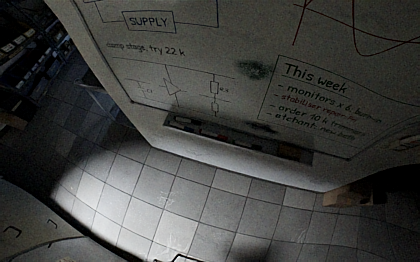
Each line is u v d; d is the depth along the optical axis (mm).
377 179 1604
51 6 479
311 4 295
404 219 1410
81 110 2165
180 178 1784
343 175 1055
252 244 1493
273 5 337
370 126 536
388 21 254
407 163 658
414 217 1416
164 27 487
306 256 1371
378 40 286
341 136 670
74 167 1847
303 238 1464
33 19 1793
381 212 1449
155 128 1330
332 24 312
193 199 1698
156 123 1231
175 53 576
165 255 1471
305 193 1656
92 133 2019
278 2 326
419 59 289
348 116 551
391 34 268
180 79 696
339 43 345
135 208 1668
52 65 2300
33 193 1690
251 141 906
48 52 2127
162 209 1665
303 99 574
